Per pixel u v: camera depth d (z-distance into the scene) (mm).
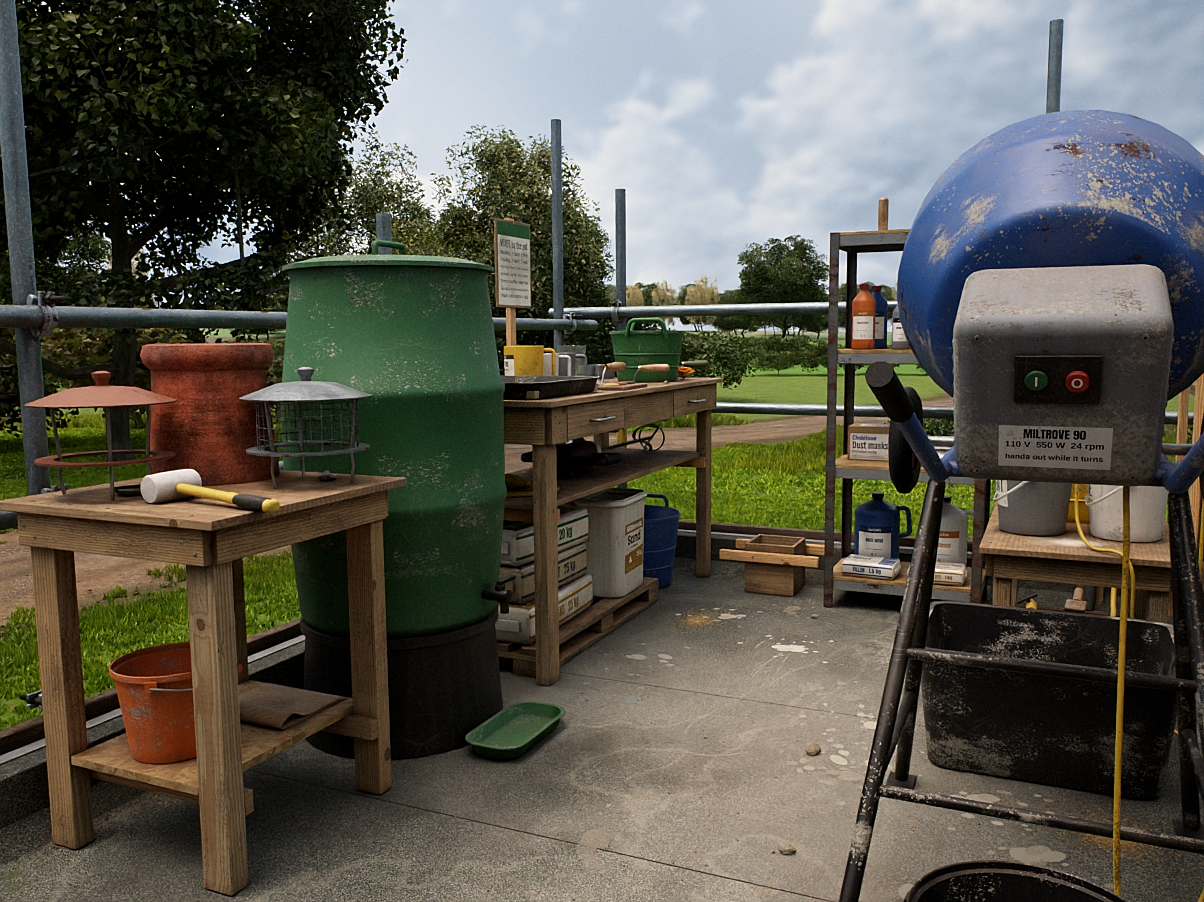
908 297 1765
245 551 1837
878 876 1913
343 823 2136
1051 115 1688
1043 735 2262
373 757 2258
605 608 3467
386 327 2342
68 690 1999
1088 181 1522
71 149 22119
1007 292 1453
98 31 21606
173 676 1923
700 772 2373
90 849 2038
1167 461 1569
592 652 3281
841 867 1946
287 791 2289
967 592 3576
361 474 2358
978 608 2691
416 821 2142
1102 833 1567
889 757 1839
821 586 4108
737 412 4374
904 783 2282
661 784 2312
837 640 3383
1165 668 2416
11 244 2182
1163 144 1558
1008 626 2660
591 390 3211
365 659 2237
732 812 2173
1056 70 3761
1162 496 2741
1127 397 1374
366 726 2229
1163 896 1836
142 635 11851
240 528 1824
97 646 11465
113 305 22844
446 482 2414
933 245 1678
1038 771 2284
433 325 2382
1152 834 1541
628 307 4536
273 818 2161
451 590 2470
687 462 4217
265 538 1883
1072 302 1386
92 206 28413
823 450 31635
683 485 23657
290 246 29962
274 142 27450
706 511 4234
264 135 26620
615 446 3891
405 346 2352
